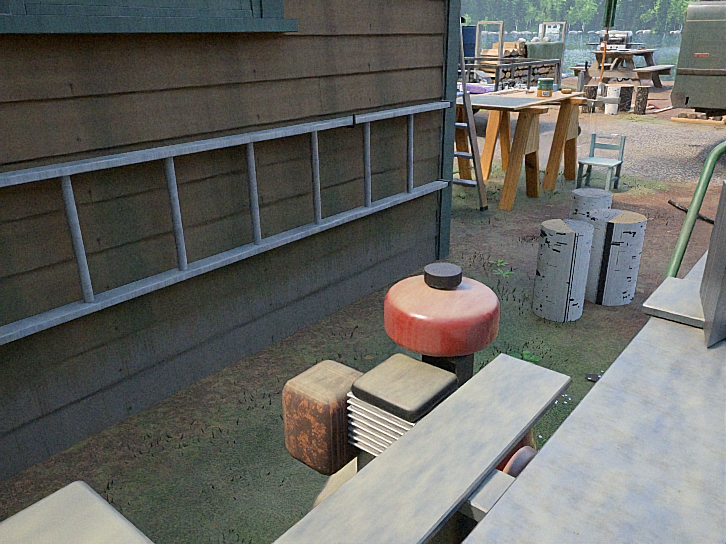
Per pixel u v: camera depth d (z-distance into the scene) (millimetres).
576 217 2890
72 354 1702
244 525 1474
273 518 1495
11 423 1612
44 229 1569
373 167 2576
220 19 1753
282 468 1666
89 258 1685
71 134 1563
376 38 2412
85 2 1501
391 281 2885
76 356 1723
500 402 706
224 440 1782
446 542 719
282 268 2283
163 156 1702
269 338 2318
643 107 8460
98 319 1745
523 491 545
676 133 6960
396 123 2634
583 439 613
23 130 1473
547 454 592
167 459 1705
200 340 2052
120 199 1717
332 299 2570
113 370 1819
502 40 8802
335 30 2212
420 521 536
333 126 2218
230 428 1836
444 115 2896
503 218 3866
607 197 2820
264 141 2077
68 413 1743
